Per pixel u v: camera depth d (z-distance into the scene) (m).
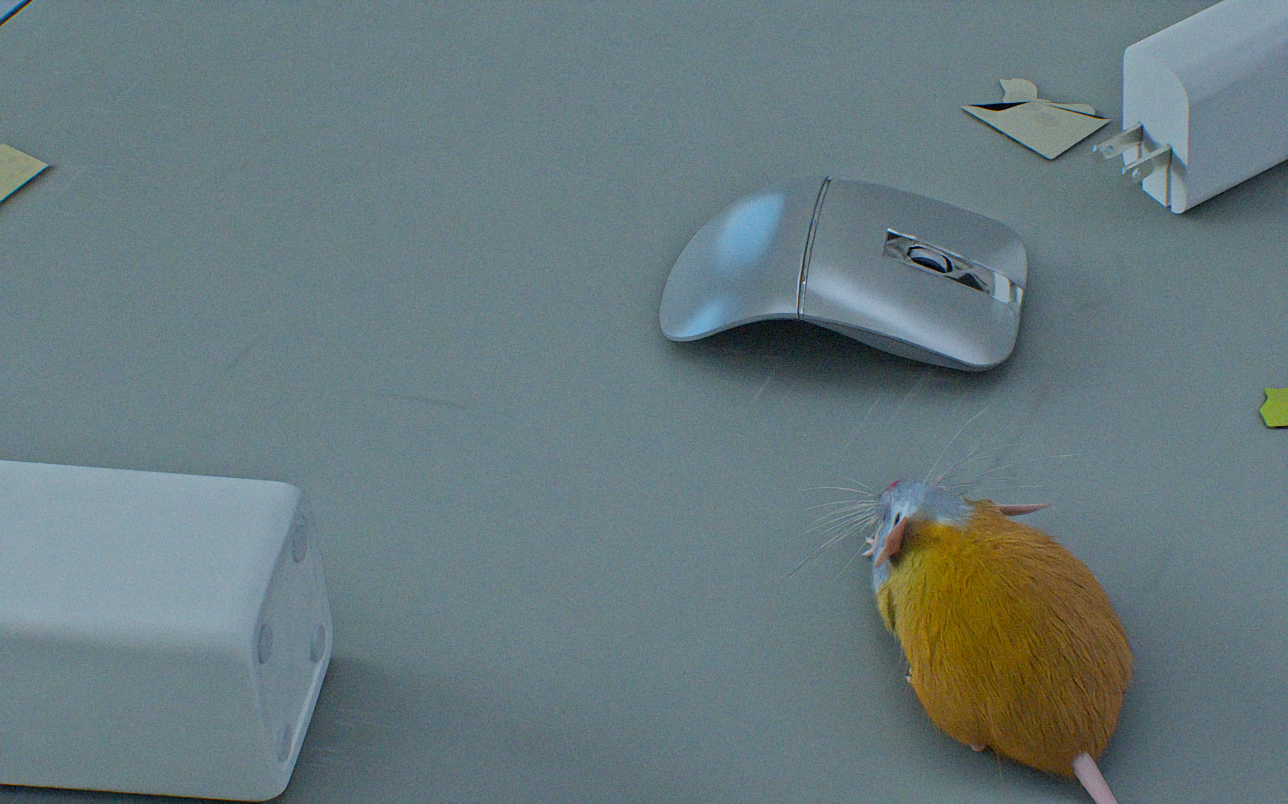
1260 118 1.068
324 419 1.041
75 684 0.913
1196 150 1.060
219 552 0.916
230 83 1.157
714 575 0.985
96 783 0.936
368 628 0.980
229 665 0.900
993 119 1.115
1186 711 0.938
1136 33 1.142
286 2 1.185
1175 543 0.981
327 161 1.125
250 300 1.080
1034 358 1.038
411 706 0.958
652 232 1.090
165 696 0.910
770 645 0.965
